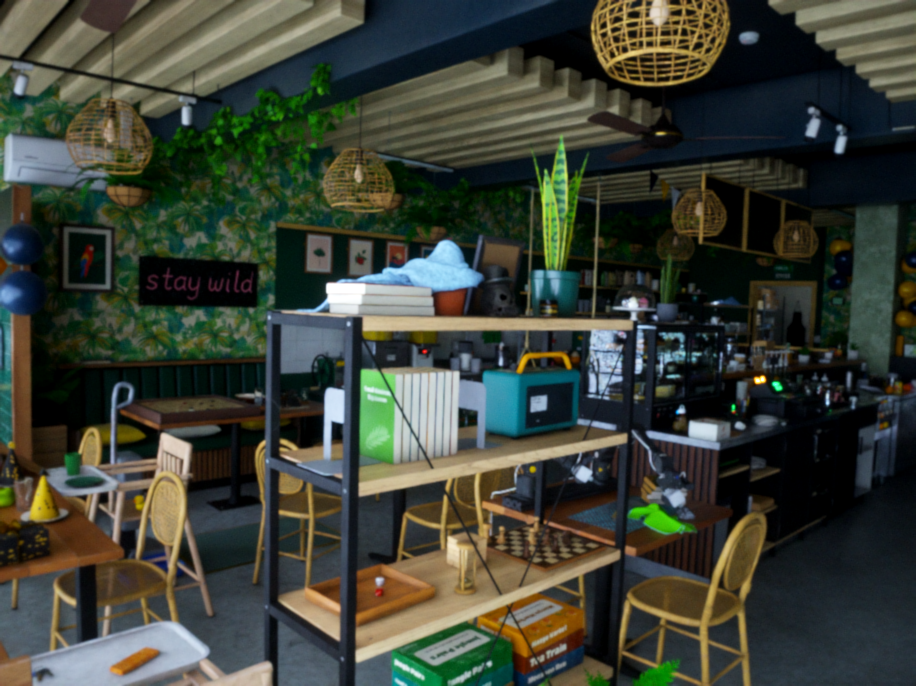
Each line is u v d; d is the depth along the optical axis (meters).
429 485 6.270
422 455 1.618
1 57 3.559
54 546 2.362
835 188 7.203
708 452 3.965
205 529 4.846
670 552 4.148
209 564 4.203
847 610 3.812
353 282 1.612
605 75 5.005
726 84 5.067
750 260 11.388
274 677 1.649
